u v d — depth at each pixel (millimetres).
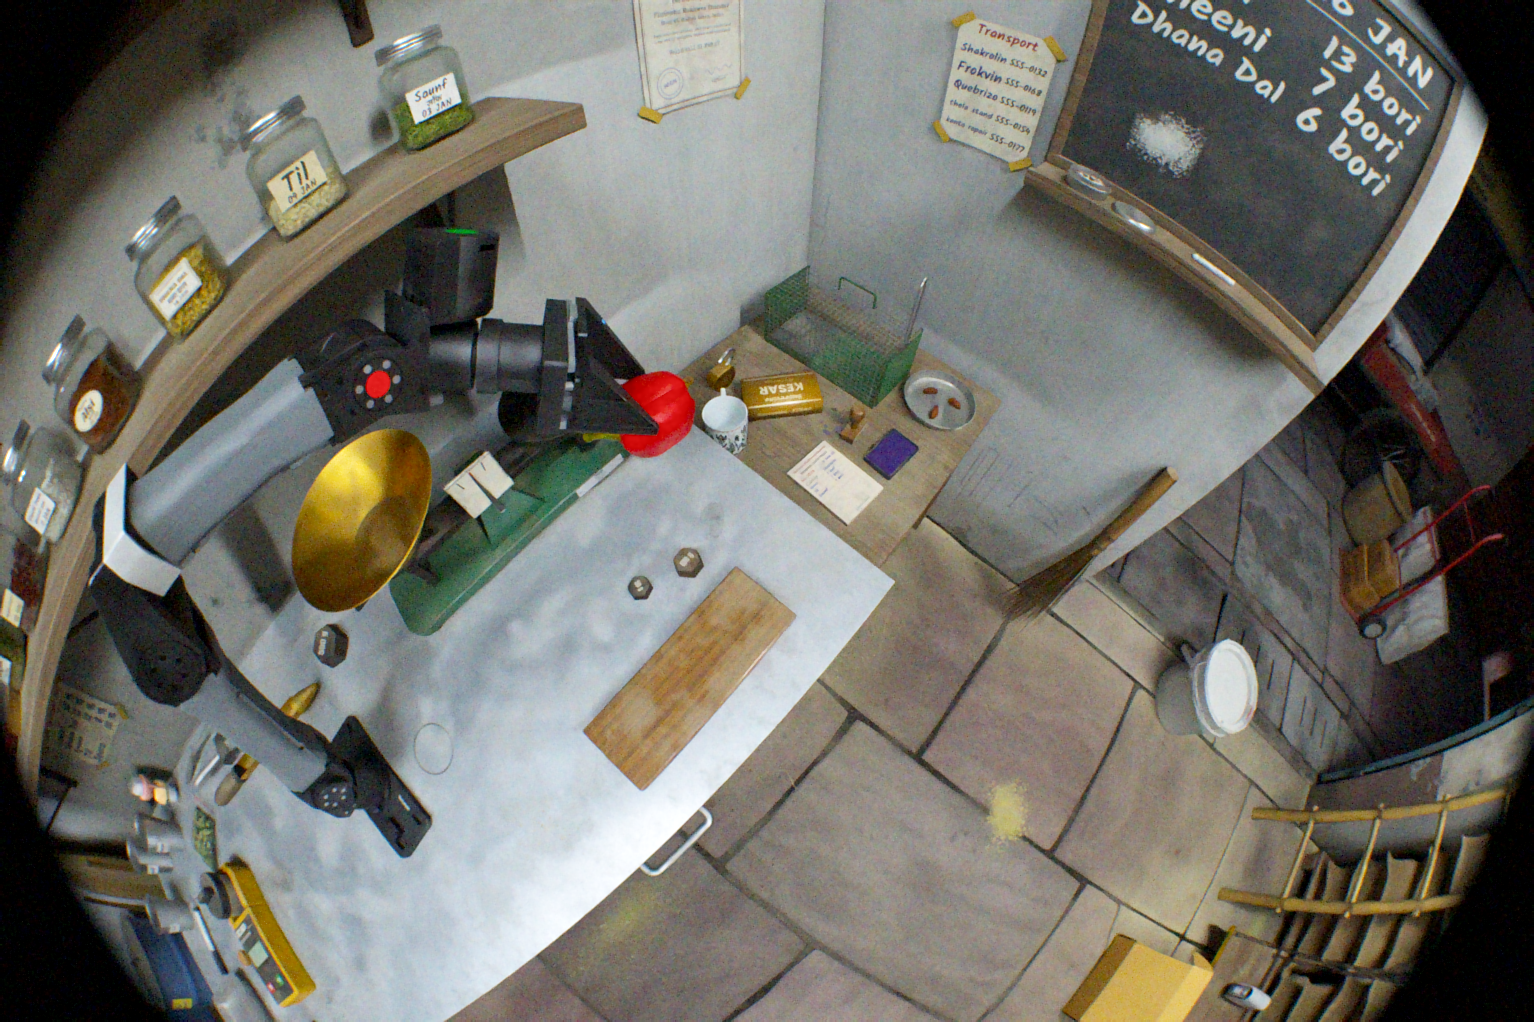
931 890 954
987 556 1436
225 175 183
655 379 423
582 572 537
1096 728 1156
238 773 315
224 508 160
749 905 946
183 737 313
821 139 850
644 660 487
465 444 630
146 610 101
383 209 232
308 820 331
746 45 573
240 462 165
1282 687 1117
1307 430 1858
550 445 523
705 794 418
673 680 461
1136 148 455
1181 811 965
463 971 277
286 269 198
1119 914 823
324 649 432
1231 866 801
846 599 526
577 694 464
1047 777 1095
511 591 521
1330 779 776
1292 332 414
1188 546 1466
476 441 633
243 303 185
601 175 577
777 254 1032
